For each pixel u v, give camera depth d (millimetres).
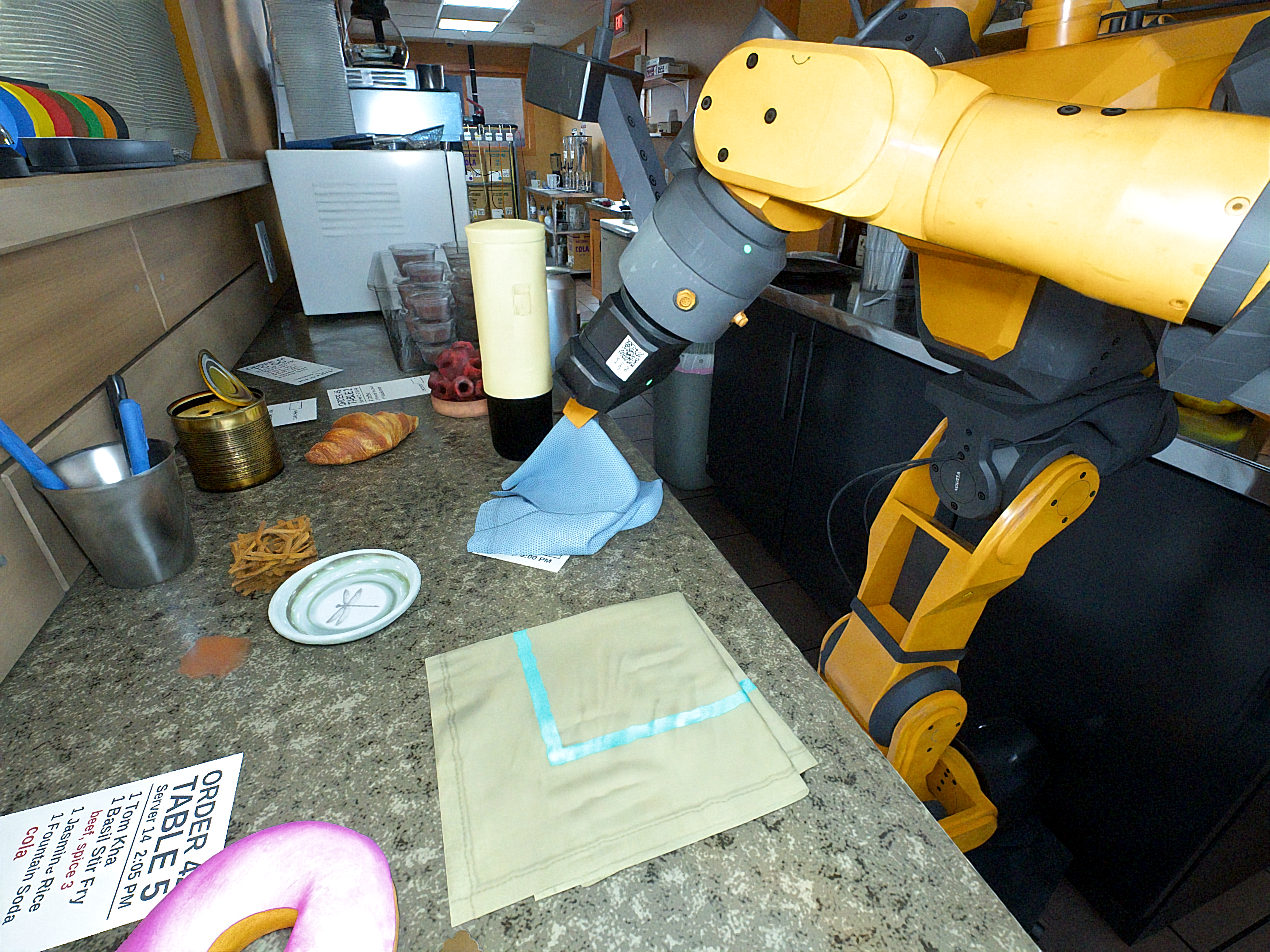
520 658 379
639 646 390
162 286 688
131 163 515
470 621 415
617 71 371
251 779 309
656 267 364
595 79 358
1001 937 249
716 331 393
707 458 2406
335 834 249
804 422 1703
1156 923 1067
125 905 254
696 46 4081
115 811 291
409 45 6849
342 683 366
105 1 675
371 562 447
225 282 920
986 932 250
